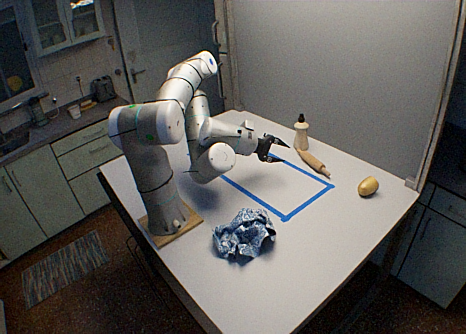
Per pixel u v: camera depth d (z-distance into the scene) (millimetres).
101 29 1752
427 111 938
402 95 980
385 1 831
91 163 2004
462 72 1320
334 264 832
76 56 1933
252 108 1675
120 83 2363
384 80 1003
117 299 1670
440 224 1297
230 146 957
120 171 1242
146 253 865
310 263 837
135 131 681
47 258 1881
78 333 1443
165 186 829
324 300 741
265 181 1155
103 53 2102
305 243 898
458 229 1229
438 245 1358
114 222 2246
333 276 798
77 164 1914
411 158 1082
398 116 1037
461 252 1266
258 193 1096
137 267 1887
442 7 711
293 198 1070
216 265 832
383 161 1192
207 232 937
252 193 1096
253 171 1211
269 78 1446
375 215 992
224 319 695
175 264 831
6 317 1424
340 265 828
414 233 1446
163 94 743
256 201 1059
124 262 1916
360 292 1741
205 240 909
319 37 1105
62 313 1536
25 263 1832
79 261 1890
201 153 996
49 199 1832
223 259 850
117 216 2306
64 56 1852
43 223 1856
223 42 1660
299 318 698
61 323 1477
